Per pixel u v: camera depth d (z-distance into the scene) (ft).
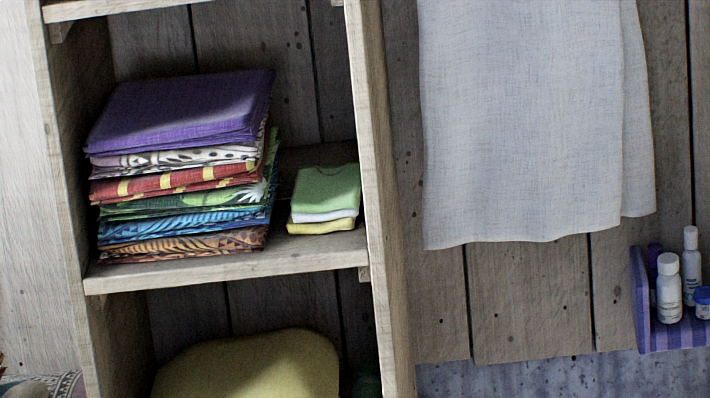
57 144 7.963
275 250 8.171
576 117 8.787
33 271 9.623
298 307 9.608
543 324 9.548
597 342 9.569
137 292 9.388
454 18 8.638
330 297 9.575
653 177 9.089
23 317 9.726
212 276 8.142
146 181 8.117
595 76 8.708
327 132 9.246
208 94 8.484
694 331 9.022
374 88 8.109
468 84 8.785
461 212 9.025
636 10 8.764
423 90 8.805
